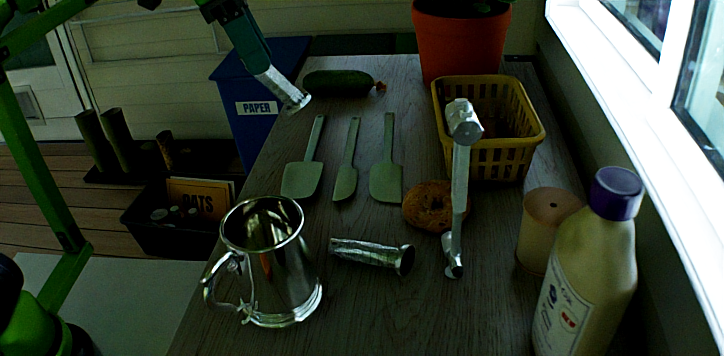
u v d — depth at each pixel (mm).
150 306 783
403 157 781
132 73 2368
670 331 409
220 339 521
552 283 413
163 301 792
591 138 677
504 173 723
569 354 400
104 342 722
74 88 2451
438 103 732
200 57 2271
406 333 512
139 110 2503
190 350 510
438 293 553
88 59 2344
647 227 481
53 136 2678
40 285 830
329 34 2136
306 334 521
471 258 593
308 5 2061
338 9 2061
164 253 1826
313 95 983
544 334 437
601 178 342
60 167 2464
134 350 710
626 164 545
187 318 547
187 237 1713
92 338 729
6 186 2358
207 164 2358
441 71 902
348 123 881
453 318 523
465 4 891
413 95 950
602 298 349
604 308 354
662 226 445
